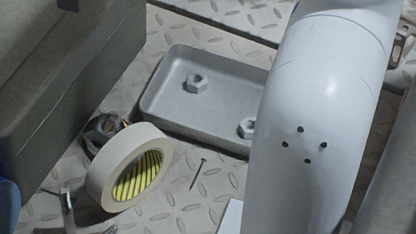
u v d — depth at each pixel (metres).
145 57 1.280
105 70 1.190
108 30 1.148
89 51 1.119
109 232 1.085
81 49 1.095
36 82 1.050
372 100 0.639
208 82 1.251
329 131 0.620
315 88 0.617
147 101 1.212
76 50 1.086
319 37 0.641
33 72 1.059
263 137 0.650
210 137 1.170
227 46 1.298
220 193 1.147
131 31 1.221
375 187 0.659
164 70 1.247
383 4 0.656
